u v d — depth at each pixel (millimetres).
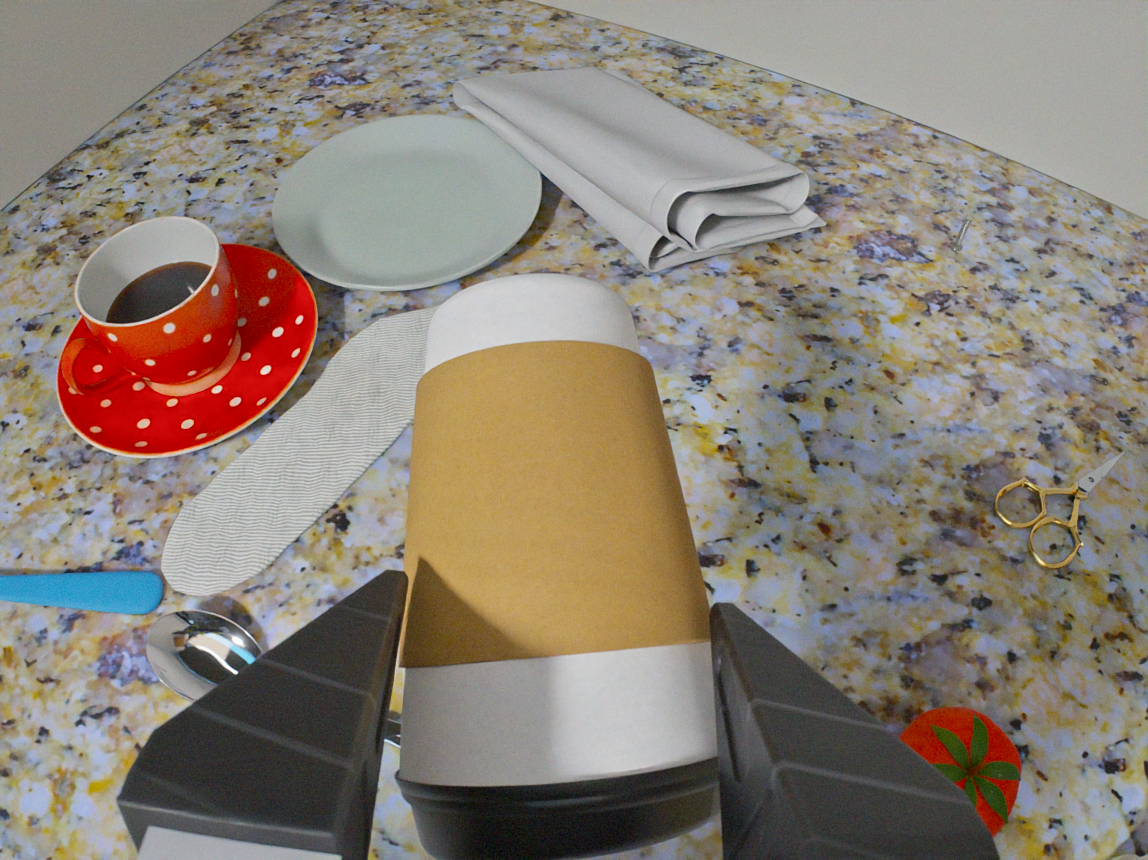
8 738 344
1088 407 446
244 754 93
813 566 394
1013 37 502
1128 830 317
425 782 138
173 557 393
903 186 551
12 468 427
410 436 437
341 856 89
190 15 626
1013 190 553
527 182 522
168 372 413
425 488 155
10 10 482
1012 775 295
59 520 409
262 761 93
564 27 664
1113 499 412
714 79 620
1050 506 410
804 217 454
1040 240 524
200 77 637
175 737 94
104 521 408
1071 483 418
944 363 463
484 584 140
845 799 100
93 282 412
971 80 544
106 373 448
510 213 516
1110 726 344
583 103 509
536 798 127
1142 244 526
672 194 397
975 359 465
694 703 141
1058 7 469
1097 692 354
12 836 319
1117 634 369
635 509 147
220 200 546
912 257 511
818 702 120
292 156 570
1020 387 454
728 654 133
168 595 386
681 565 150
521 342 155
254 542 398
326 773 93
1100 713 348
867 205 538
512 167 535
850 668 366
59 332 482
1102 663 362
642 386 161
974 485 418
